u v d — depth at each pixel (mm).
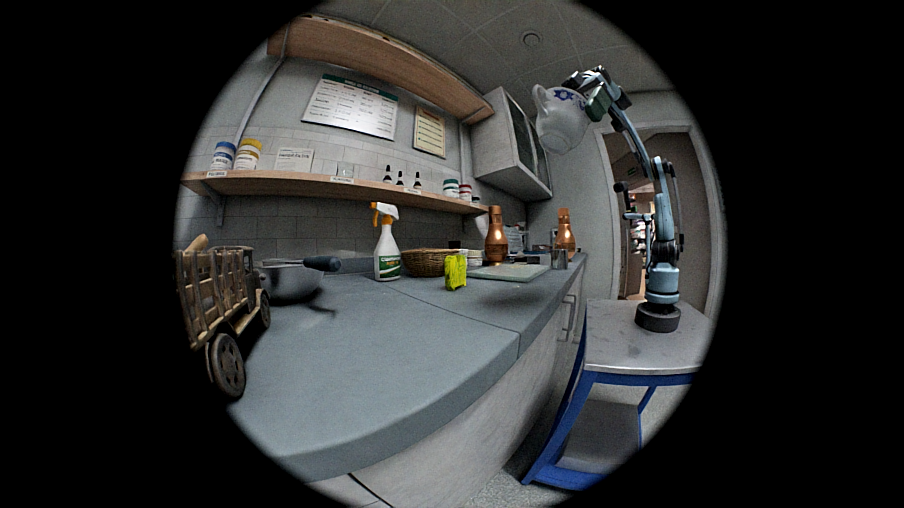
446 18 495
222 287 53
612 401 500
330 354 116
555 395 750
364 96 571
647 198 3714
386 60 482
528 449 420
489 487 249
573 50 558
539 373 354
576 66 703
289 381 67
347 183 420
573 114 143
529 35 549
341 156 544
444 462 117
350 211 587
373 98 604
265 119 300
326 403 63
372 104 606
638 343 217
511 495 186
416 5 370
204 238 104
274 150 355
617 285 1060
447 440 122
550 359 438
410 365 118
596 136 1083
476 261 786
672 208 1012
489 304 267
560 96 144
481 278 493
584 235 1305
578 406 219
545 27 446
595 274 1228
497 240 754
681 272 886
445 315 229
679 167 748
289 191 378
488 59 864
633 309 378
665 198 228
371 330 175
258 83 211
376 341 152
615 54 387
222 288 53
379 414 65
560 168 1420
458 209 856
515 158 888
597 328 348
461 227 1014
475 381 110
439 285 419
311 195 454
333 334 152
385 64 506
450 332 178
